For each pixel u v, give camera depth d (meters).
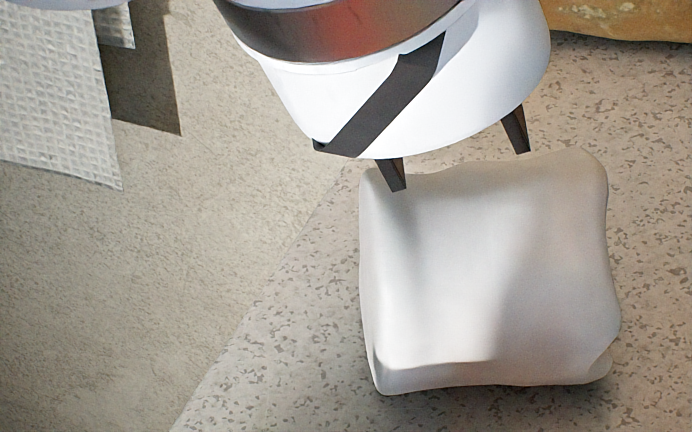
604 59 0.737
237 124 1.117
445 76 0.511
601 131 0.708
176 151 1.156
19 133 1.078
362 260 0.610
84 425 1.405
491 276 0.576
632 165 0.695
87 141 1.062
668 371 0.626
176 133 1.145
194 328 1.268
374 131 0.519
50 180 1.227
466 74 0.513
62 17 1.002
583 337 0.580
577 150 0.605
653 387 0.621
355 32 0.478
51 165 1.088
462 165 0.608
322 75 0.510
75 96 1.040
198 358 1.289
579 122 0.712
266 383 0.632
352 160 0.705
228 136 1.127
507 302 0.577
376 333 0.582
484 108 0.524
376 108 0.506
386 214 0.578
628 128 0.709
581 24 0.728
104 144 1.057
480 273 0.576
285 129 1.103
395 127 0.523
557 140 0.706
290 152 1.114
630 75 0.729
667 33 0.722
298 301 0.657
